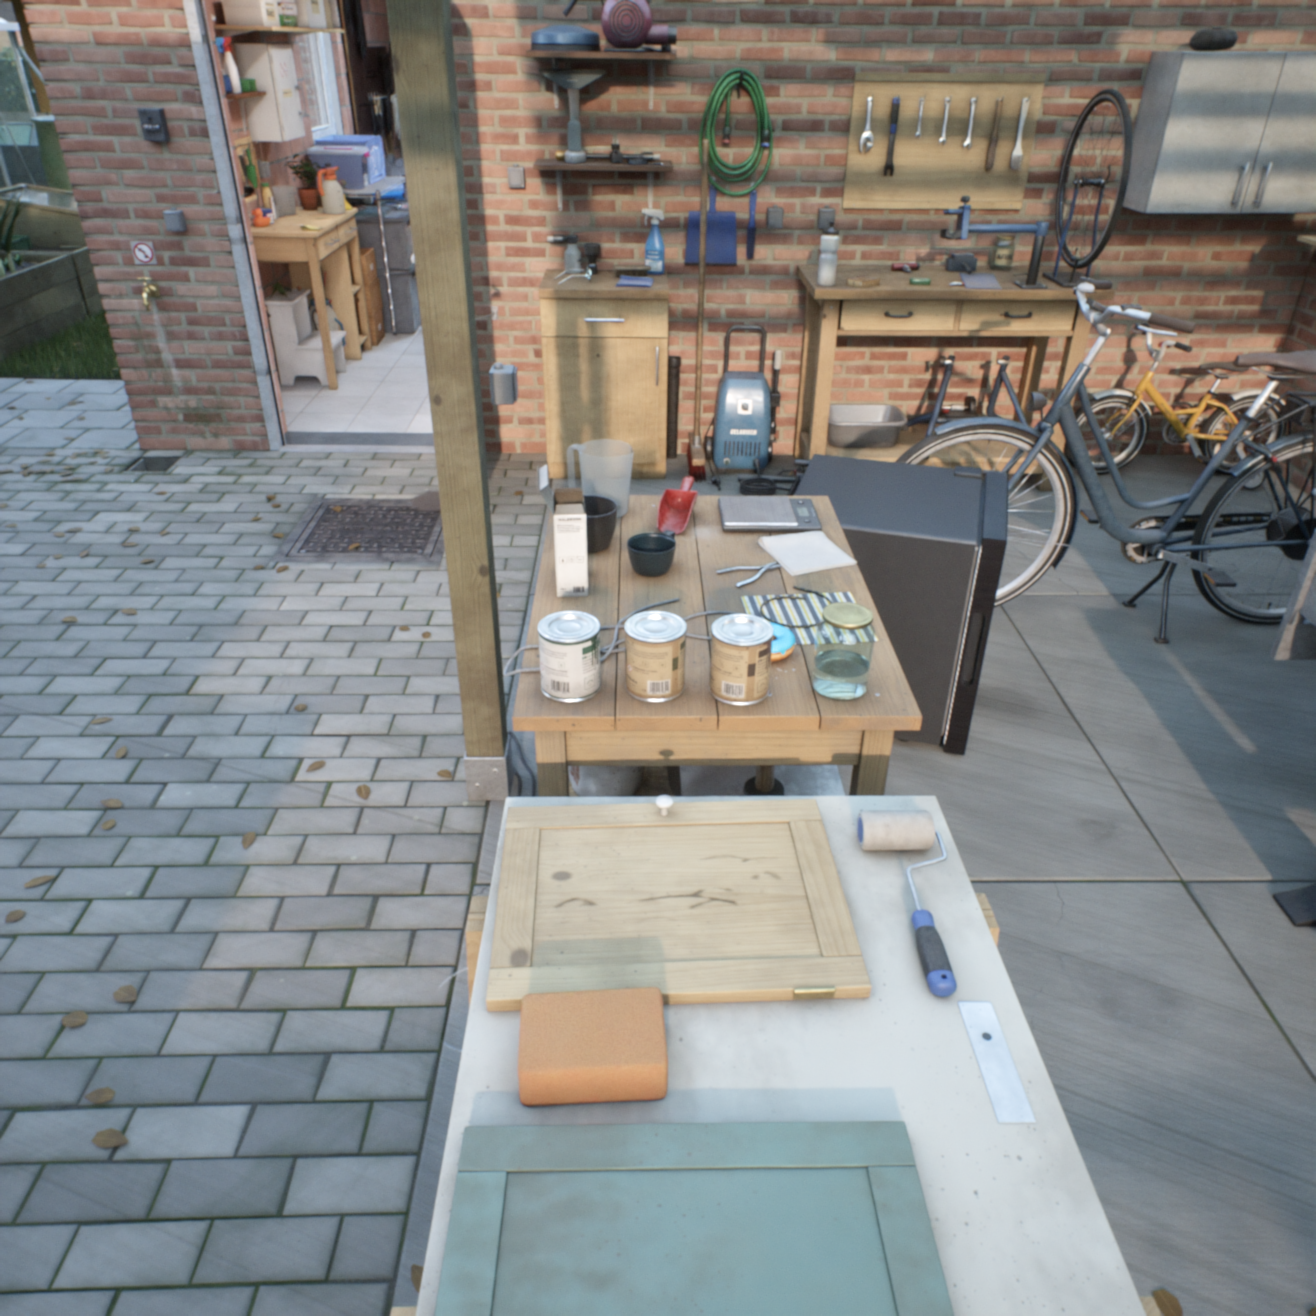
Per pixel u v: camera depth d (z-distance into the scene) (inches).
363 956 91.44
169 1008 86.55
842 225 184.78
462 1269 37.64
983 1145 43.00
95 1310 66.26
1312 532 136.56
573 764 69.39
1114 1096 80.44
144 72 170.78
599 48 164.20
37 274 264.31
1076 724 124.45
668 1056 46.46
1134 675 134.49
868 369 197.79
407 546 165.85
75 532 168.61
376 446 205.42
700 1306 36.79
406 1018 85.73
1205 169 170.83
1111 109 176.74
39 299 265.04
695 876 55.55
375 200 290.98
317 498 182.27
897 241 186.37
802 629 75.10
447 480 92.31
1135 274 190.40
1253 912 97.84
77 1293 67.15
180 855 102.47
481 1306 36.57
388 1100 79.35
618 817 59.49
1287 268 190.58
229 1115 78.06
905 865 57.51
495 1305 36.74
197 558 160.78
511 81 172.36
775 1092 44.96
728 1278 37.62
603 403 182.96
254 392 197.28
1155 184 171.74
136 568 157.61
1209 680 133.67
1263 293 192.86
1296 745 121.46
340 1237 70.32
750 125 176.44
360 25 306.73
